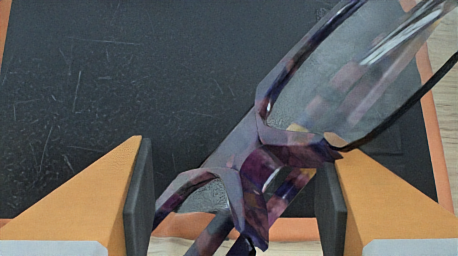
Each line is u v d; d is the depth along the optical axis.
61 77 0.398
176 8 0.420
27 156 0.377
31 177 0.372
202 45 0.408
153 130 0.384
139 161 0.146
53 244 0.106
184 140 0.382
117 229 0.123
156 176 0.372
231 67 0.402
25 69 0.401
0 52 0.407
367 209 0.121
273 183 0.371
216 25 0.415
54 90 0.395
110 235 0.116
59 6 0.421
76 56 0.405
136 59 0.404
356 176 0.133
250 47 0.408
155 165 0.375
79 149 0.379
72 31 0.412
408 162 0.377
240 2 0.422
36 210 0.125
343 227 0.127
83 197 0.129
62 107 0.390
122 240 0.128
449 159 0.392
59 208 0.125
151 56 0.405
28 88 0.395
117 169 0.140
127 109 0.390
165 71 0.400
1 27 0.414
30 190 0.369
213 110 0.390
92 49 0.407
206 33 0.412
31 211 0.124
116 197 0.128
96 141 0.381
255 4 0.422
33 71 0.400
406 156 0.379
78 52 0.406
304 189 0.370
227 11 0.419
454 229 0.113
